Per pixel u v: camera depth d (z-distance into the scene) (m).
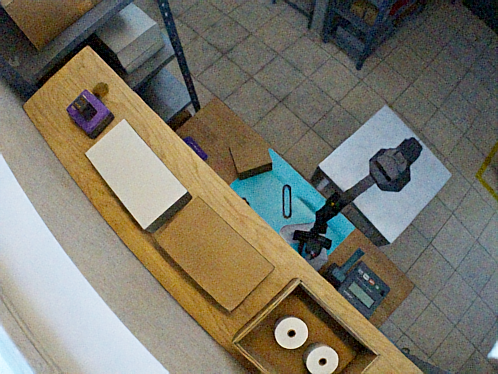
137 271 0.688
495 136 2.667
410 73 2.809
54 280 0.415
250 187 1.686
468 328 2.299
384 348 0.711
